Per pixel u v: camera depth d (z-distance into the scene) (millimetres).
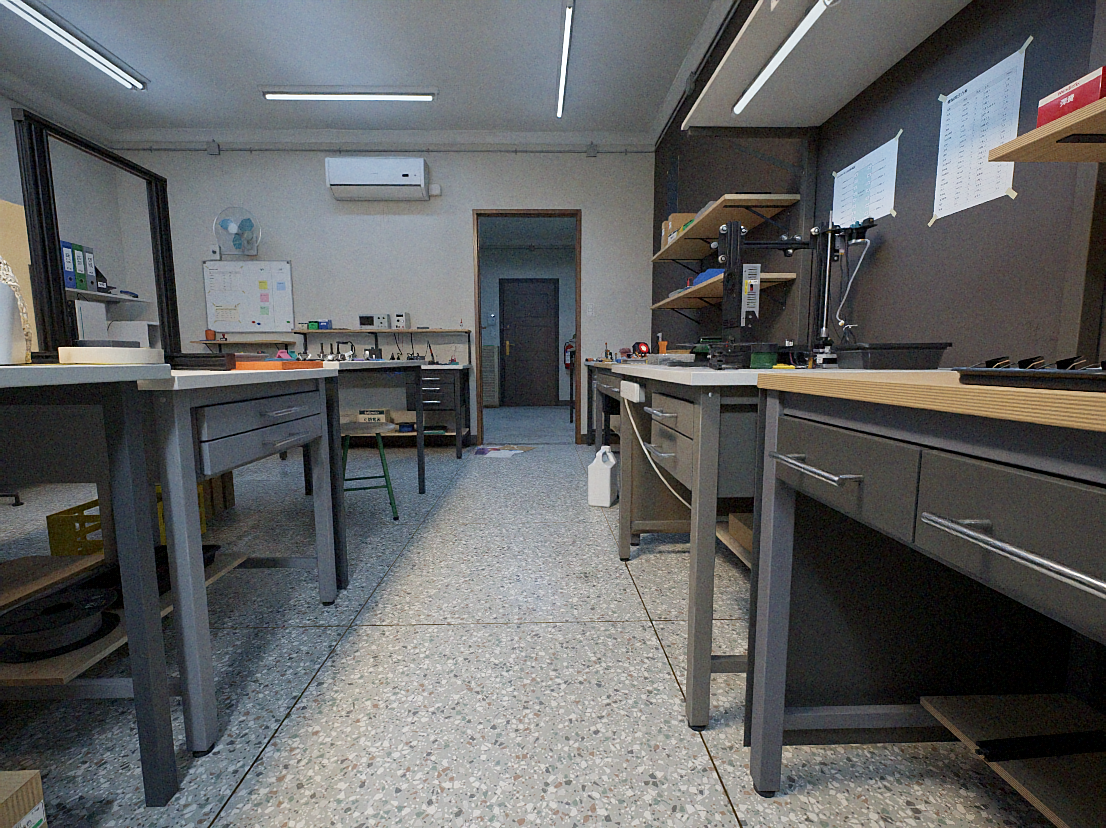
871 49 1329
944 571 885
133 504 801
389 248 4261
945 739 924
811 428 695
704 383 916
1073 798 684
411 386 3806
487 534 2200
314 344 4339
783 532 818
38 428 965
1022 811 848
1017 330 1053
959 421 463
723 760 958
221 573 1434
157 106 3693
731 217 2149
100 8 2664
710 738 1014
